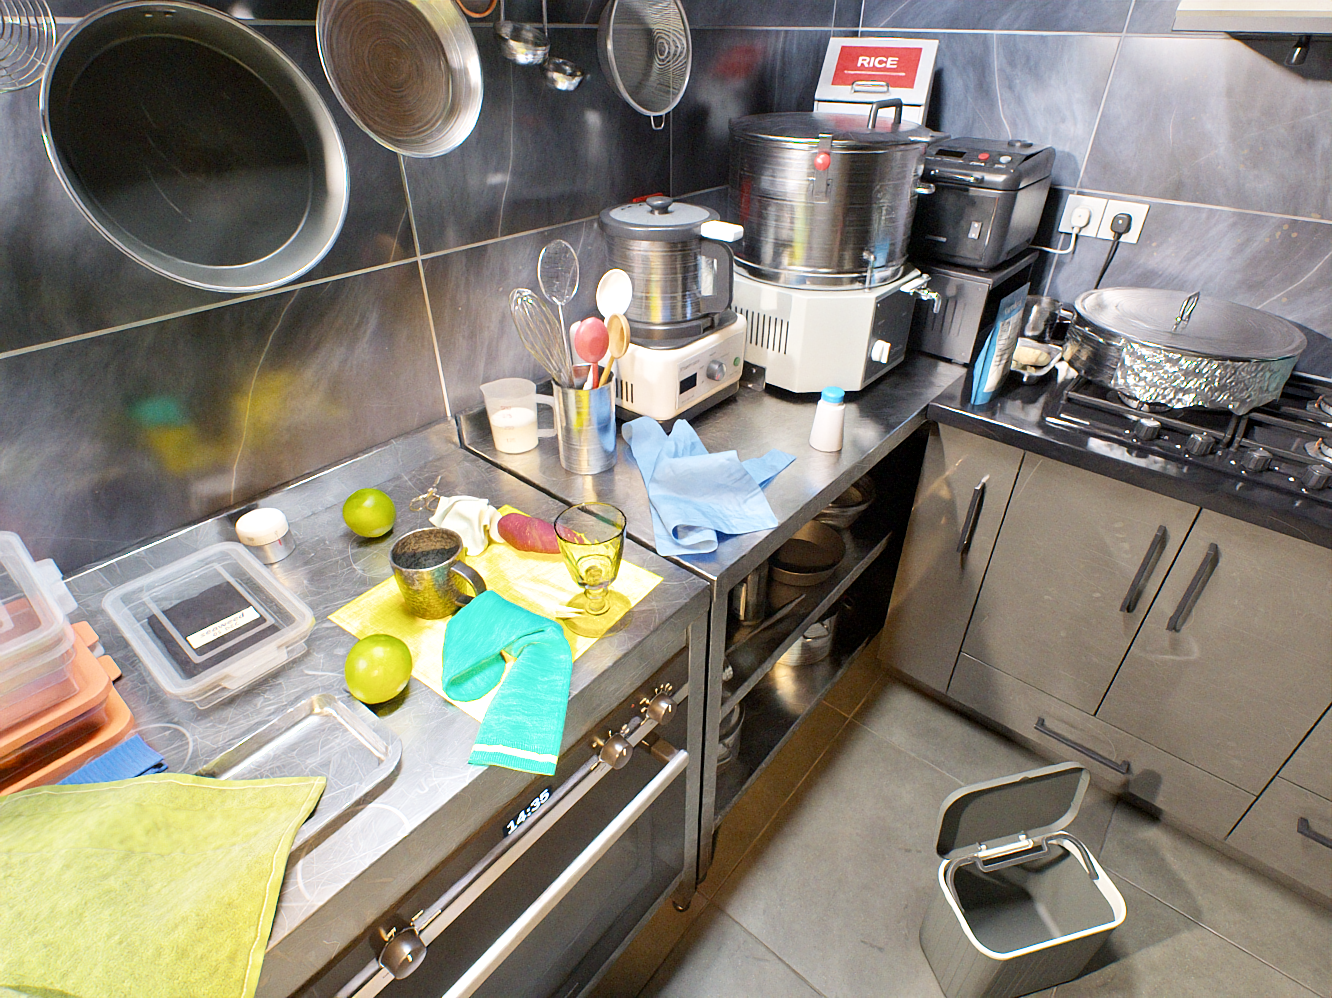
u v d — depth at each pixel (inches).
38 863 24.31
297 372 40.03
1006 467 56.17
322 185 33.99
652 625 35.61
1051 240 68.21
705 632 40.23
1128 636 55.66
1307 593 46.60
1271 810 54.26
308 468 42.62
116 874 24.19
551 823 34.46
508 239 47.78
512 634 33.17
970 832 50.94
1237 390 50.35
